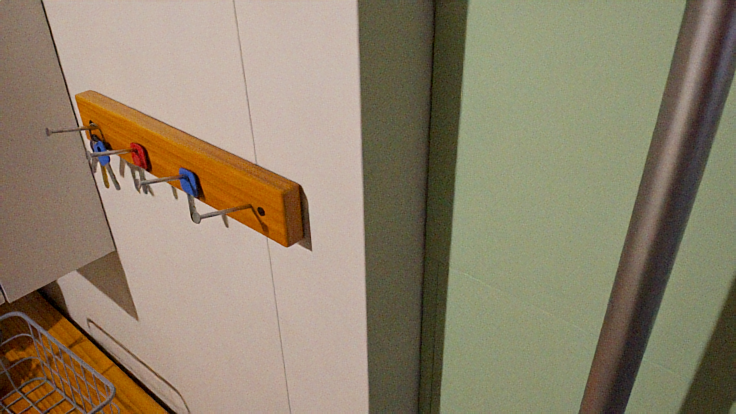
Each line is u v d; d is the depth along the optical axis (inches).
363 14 13.03
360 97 13.95
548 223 15.50
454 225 17.73
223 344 25.78
